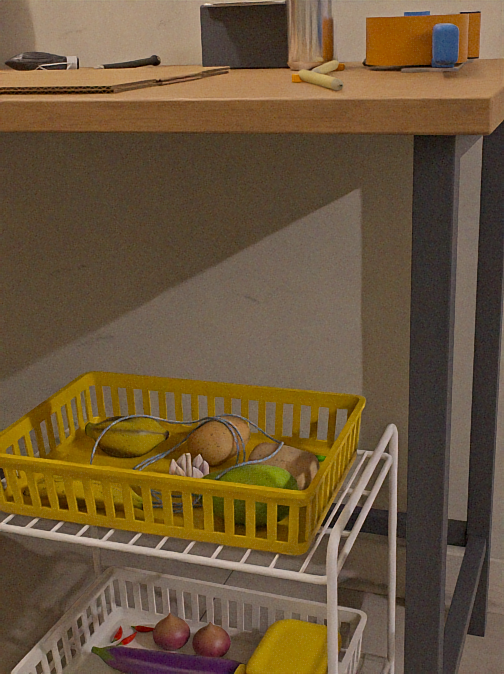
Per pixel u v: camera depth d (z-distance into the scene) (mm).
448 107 677
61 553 1622
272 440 1149
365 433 1405
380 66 1085
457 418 1348
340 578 1490
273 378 1427
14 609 1471
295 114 716
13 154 1457
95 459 1130
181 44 1312
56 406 1135
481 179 1164
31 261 1508
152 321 1467
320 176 1304
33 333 1551
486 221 1177
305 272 1356
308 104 710
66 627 1199
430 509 814
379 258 1313
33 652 1135
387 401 1376
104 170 1413
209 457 1086
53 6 1358
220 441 1081
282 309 1387
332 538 871
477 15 1083
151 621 1302
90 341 1518
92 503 972
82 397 1251
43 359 1560
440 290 751
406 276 1308
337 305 1356
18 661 1350
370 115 697
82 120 777
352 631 1196
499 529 1380
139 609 1308
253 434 1156
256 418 1459
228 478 958
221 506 951
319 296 1361
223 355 1444
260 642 1164
